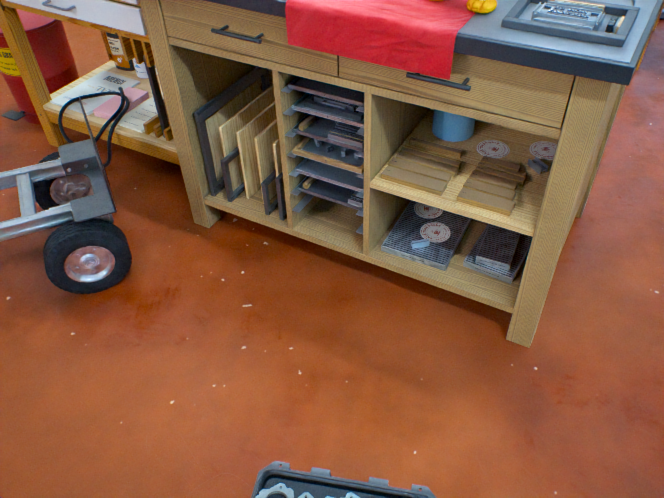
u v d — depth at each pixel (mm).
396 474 1511
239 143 1966
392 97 1486
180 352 1805
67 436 1615
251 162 2059
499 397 1665
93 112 2449
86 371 1765
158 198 2354
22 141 2673
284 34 1528
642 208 2234
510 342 1801
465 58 1332
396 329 1847
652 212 2216
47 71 2627
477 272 1827
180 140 1983
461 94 1389
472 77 1351
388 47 1354
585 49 1197
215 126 2057
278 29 1528
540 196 1635
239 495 1483
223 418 1639
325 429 1606
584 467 1515
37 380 1748
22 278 2052
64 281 1902
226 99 2016
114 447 1587
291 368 1752
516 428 1596
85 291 1965
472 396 1669
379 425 1611
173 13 1667
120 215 2283
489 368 1735
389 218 1961
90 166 2095
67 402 1691
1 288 2020
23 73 2415
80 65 3197
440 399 1664
